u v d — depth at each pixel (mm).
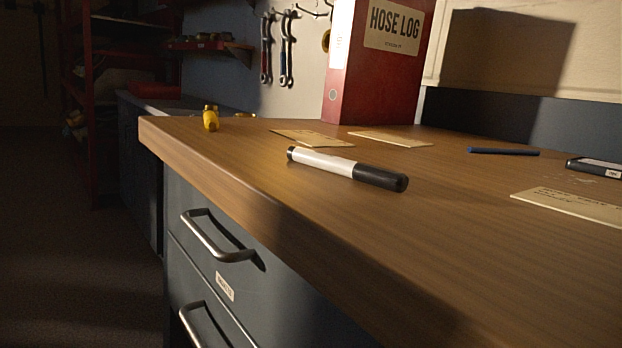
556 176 457
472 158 524
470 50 848
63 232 2052
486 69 822
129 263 1809
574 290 182
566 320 156
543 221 282
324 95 778
